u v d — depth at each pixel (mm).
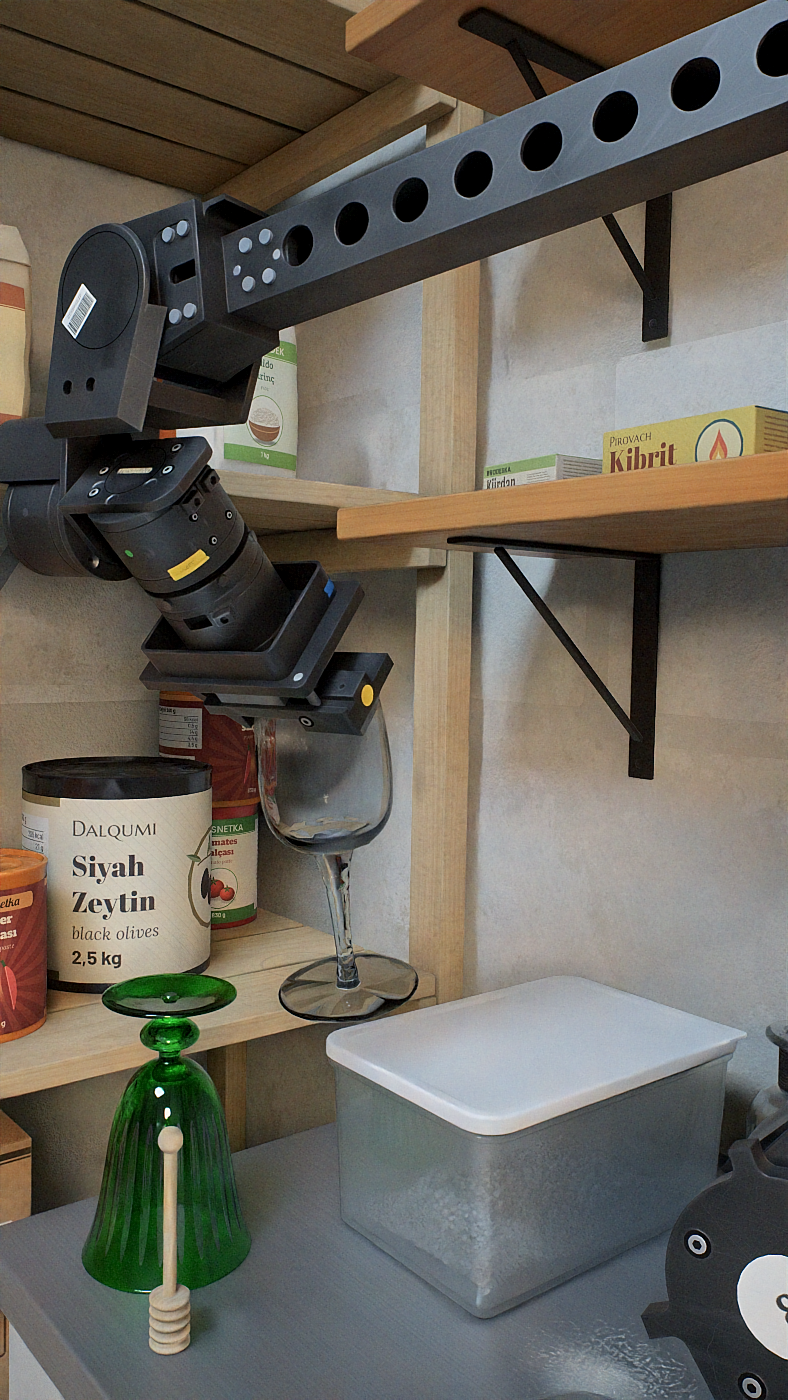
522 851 937
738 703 770
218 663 533
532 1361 551
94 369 474
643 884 838
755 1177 324
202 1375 536
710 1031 702
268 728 589
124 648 1181
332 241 433
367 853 1106
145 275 455
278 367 919
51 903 883
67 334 483
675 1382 538
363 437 1100
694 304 795
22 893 776
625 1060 650
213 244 461
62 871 877
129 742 1191
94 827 871
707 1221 332
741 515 556
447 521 666
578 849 888
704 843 794
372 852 1100
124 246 461
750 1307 326
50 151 1106
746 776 766
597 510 575
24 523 526
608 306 855
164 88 967
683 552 804
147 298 457
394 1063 639
